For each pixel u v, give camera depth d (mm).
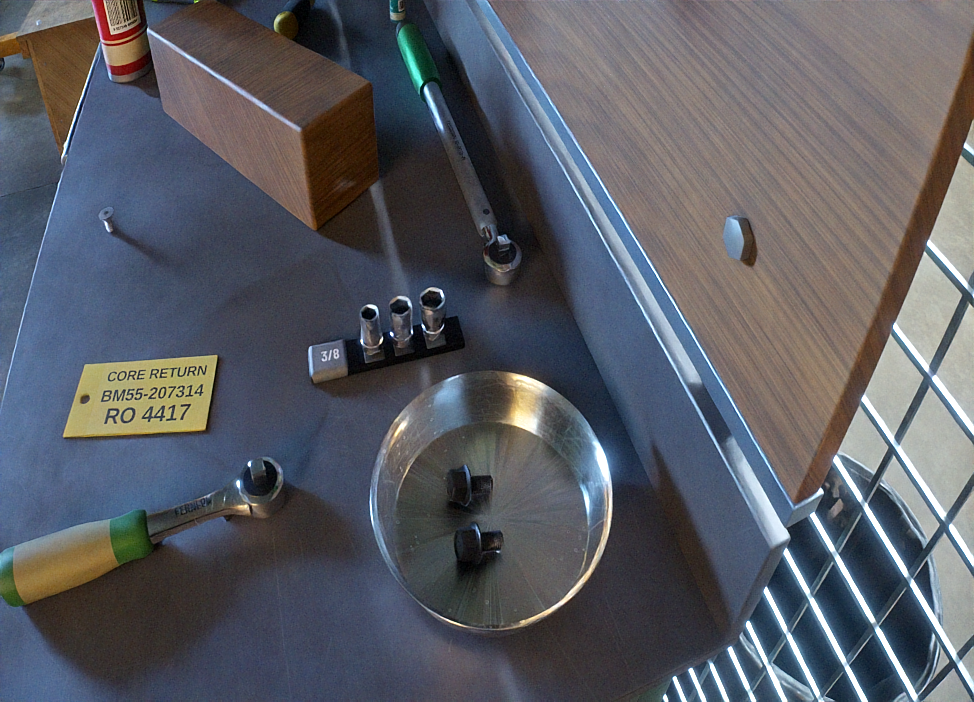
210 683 338
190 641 353
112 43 763
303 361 503
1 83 2609
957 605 1190
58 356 491
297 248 589
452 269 576
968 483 305
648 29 361
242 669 346
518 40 574
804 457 277
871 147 219
